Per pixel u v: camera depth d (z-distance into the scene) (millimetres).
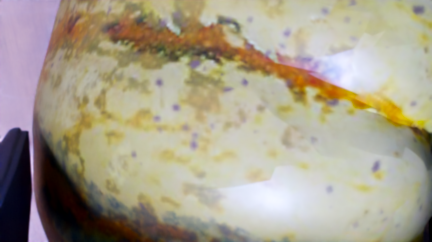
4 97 259
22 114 259
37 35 254
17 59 256
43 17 253
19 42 255
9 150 176
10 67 257
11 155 175
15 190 173
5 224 167
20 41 255
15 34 255
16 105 259
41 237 266
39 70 256
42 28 253
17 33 254
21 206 178
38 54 255
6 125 260
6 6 253
